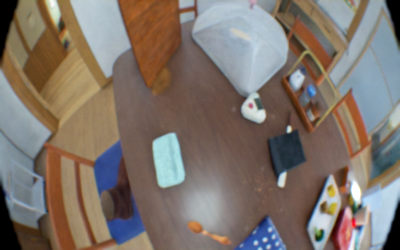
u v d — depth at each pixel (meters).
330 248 0.197
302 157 0.306
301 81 0.376
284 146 0.329
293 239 0.245
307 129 0.367
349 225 0.171
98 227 0.770
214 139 0.354
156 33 0.335
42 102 0.734
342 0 0.697
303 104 0.388
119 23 0.995
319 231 0.218
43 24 0.714
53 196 0.212
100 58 1.085
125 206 0.438
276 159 0.316
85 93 1.300
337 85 1.456
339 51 0.946
